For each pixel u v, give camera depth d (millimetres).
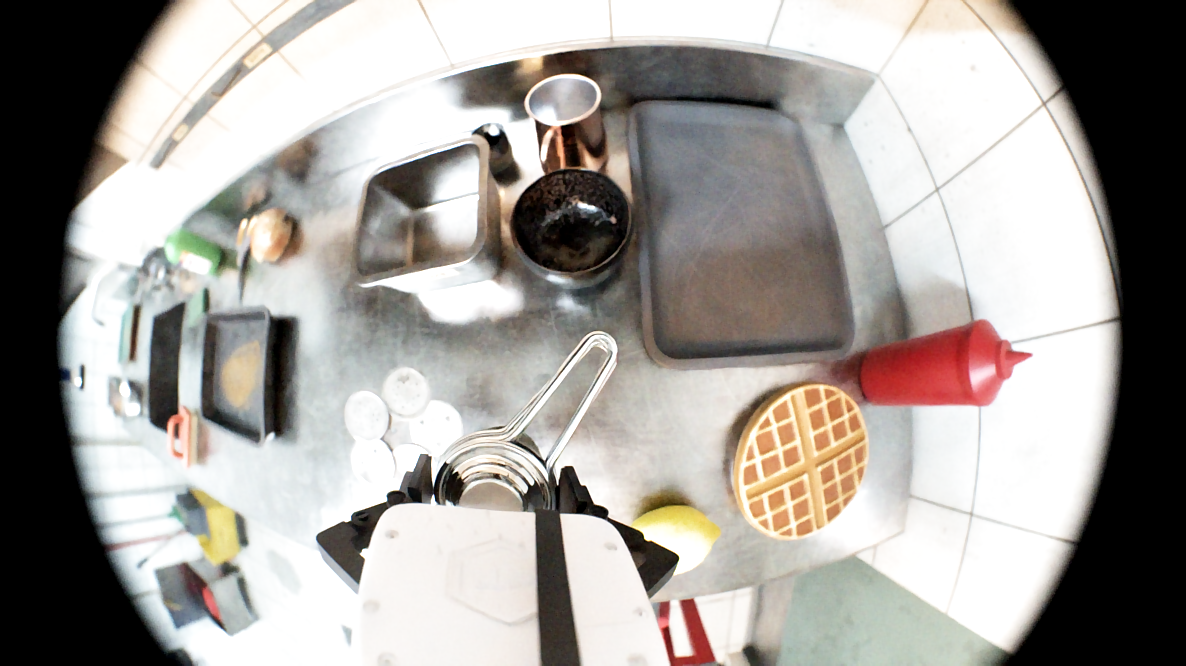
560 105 381
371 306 418
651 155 414
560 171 337
